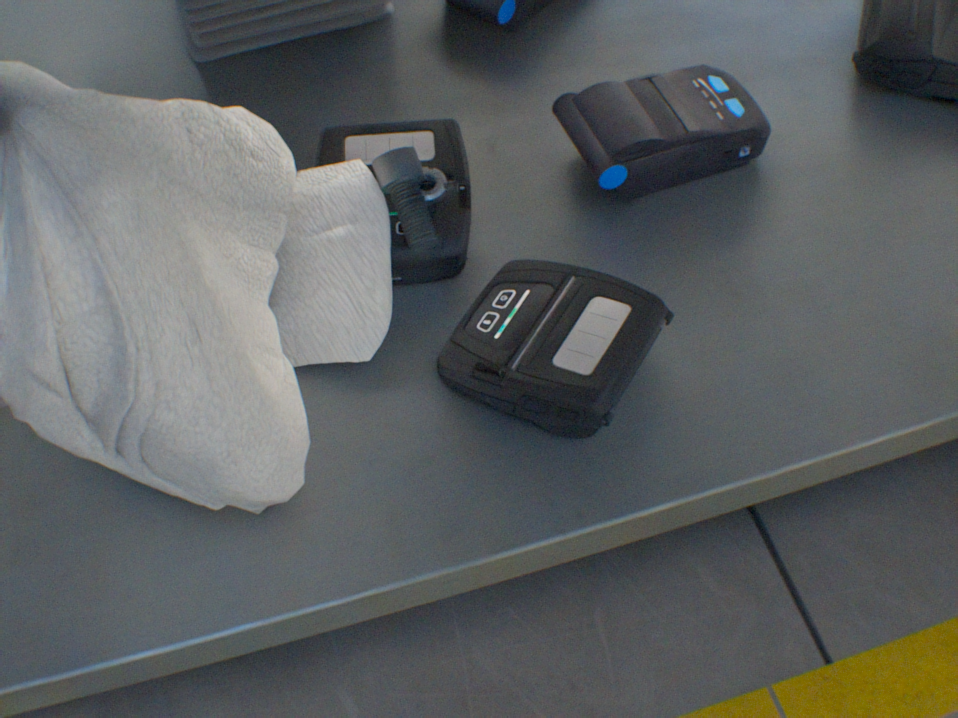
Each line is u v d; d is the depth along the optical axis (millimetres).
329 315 940
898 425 897
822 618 1060
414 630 1072
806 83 1104
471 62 1134
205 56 1147
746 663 1040
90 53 1169
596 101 1022
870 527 1107
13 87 790
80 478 901
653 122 1012
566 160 1059
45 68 1161
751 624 1061
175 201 850
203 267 835
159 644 824
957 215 1009
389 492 885
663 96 1030
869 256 988
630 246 1003
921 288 968
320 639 1071
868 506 1120
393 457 901
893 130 1067
